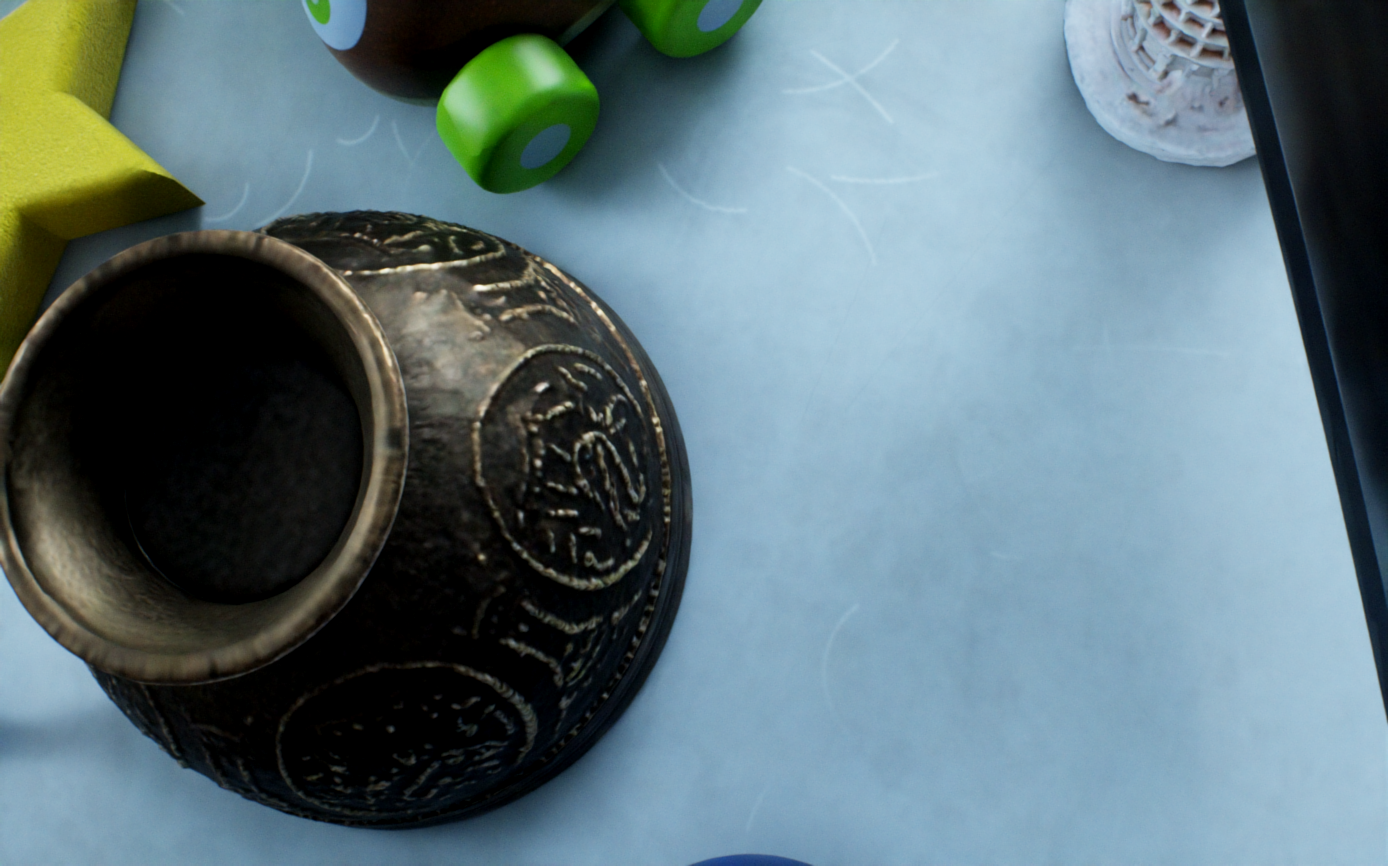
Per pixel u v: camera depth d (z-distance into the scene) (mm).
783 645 264
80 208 286
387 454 193
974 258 274
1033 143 277
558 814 263
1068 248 272
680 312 280
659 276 282
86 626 197
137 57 311
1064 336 268
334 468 214
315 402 217
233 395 219
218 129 304
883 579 264
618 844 260
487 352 227
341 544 198
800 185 282
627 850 260
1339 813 244
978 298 272
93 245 302
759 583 267
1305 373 260
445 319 228
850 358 273
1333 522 254
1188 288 267
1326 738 247
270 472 215
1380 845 241
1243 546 256
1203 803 247
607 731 264
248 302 211
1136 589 257
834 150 283
